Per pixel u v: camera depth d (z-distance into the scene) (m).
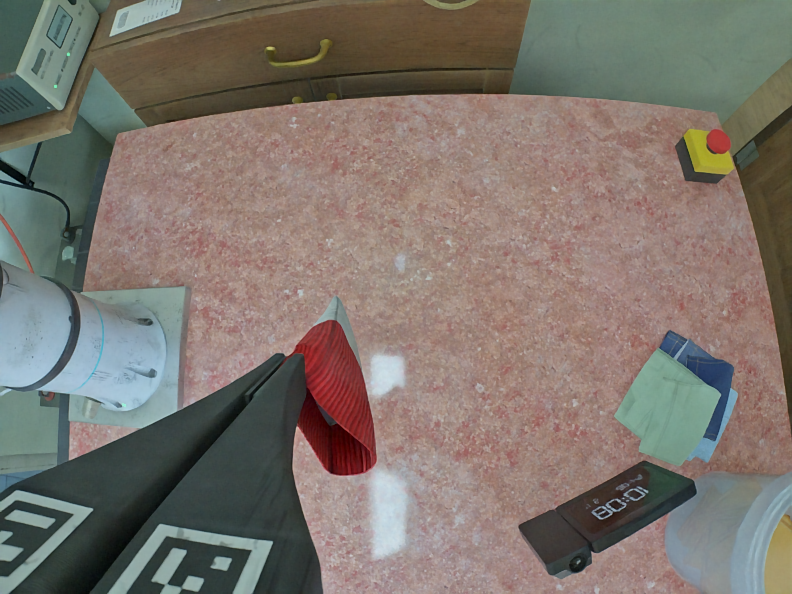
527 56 1.067
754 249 0.566
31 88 0.643
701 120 0.627
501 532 0.506
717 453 0.502
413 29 0.627
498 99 0.653
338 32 0.629
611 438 0.522
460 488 0.523
